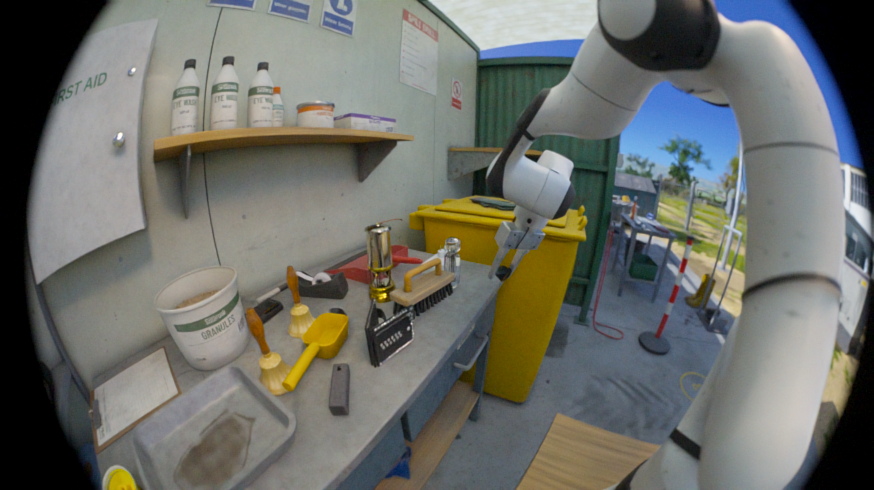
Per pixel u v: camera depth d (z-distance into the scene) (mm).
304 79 649
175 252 418
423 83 1220
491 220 965
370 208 1099
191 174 424
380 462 358
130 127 176
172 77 273
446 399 1054
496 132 1920
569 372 1474
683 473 117
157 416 170
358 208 1033
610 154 1533
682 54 94
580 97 264
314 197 825
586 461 333
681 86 143
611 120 261
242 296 627
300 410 331
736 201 2686
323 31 627
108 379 164
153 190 331
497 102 1831
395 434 393
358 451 283
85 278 150
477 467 916
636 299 2324
